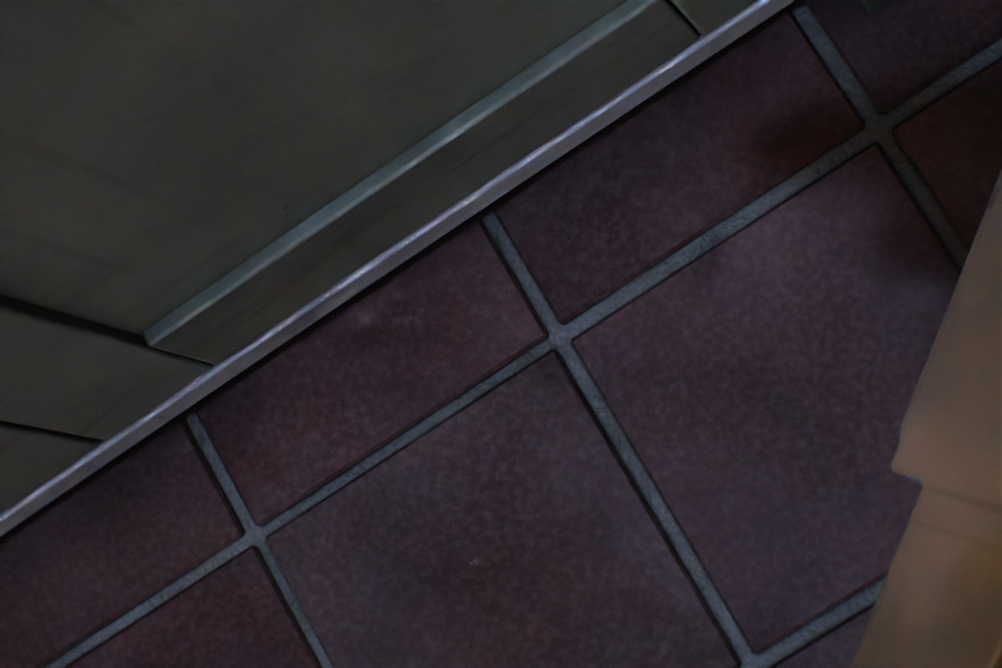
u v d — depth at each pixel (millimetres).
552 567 926
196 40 654
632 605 914
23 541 1002
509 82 801
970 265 134
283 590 964
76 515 995
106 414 870
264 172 762
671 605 909
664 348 924
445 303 955
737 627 903
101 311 795
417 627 940
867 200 906
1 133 641
